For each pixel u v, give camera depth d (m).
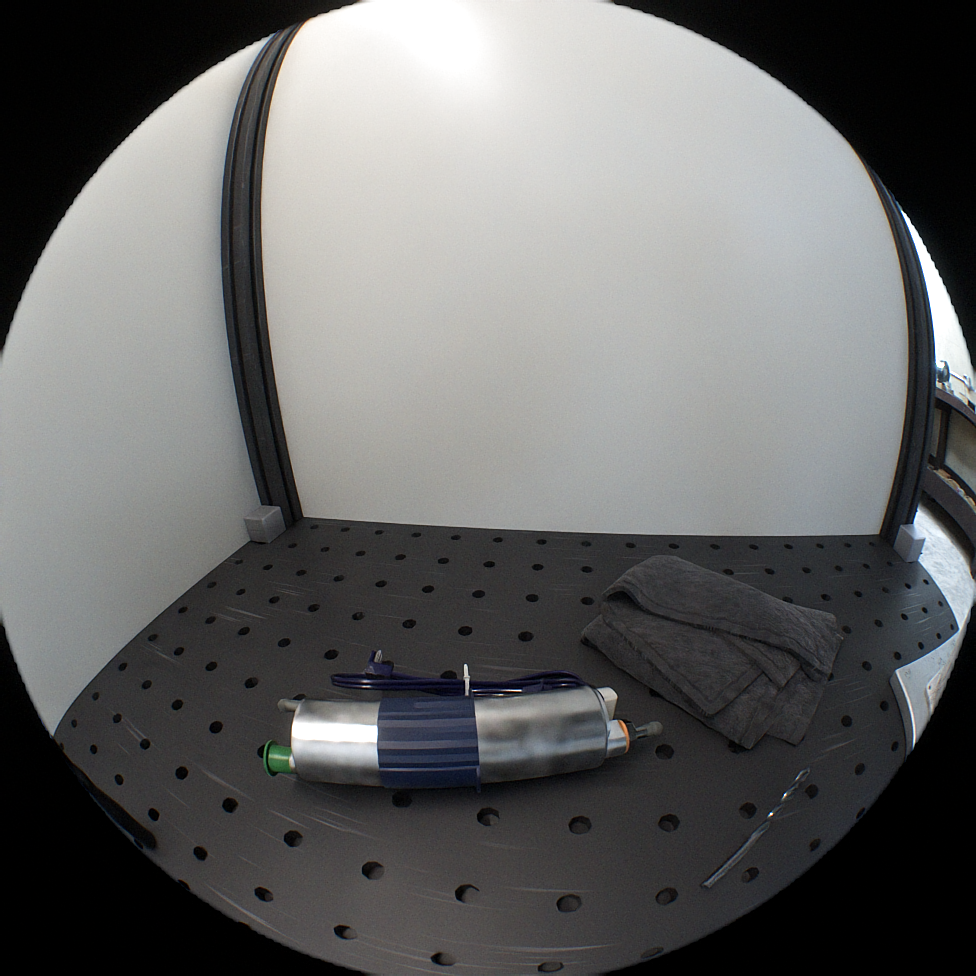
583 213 0.330
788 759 0.162
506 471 0.453
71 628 0.204
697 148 0.269
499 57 0.259
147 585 0.314
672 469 0.412
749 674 0.218
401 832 0.161
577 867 0.136
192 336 0.360
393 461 0.478
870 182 0.179
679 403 0.384
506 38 0.240
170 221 0.279
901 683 0.152
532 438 0.432
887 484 0.345
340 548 0.457
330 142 0.333
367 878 0.130
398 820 0.168
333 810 0.170
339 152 0.338
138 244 0.247
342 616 0.341
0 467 0.121
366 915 0.106
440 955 0.086
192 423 0.378
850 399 0.328
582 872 0.133
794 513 0.396
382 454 0.477
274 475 0.478
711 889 0.097
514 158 0.318
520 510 0.469
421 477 0.479
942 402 1.471
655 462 0.413
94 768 0.122
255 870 0.116
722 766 0.176
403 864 0.142
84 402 0.231
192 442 0.380
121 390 0.276
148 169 0.205
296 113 0.315
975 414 0.779
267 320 0.438
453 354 0.413
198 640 0.298
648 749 0.201
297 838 0.155
